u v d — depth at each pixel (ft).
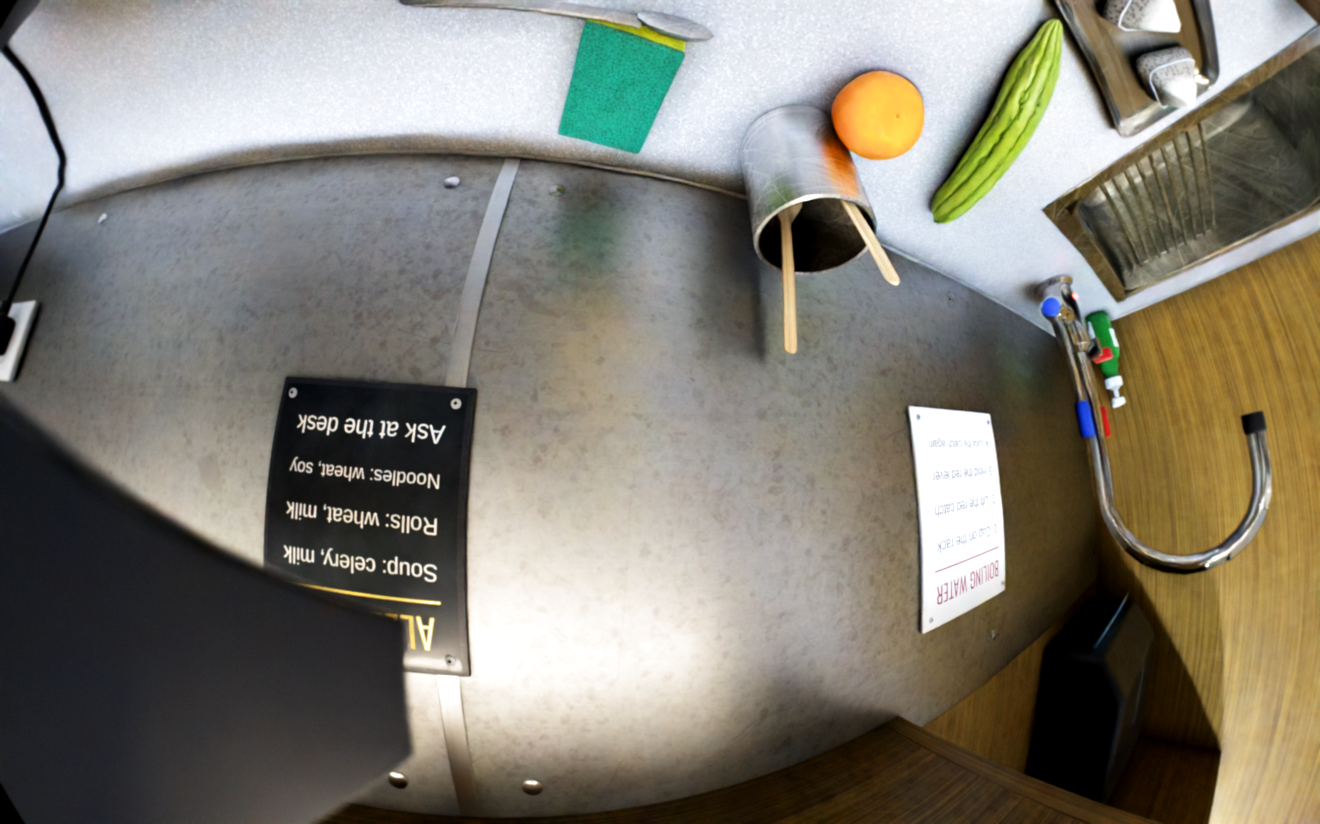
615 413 0.673
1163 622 0.833
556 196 0.749
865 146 0.562
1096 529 1.364
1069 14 0.248
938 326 1.095
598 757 0.491
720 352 0.776
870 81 0.478
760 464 0.740
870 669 0.700
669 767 0.520
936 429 0.936
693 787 0.517
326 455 0.469
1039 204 0.761
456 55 0.459
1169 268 0.825
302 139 0.505
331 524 0.446
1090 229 0.902
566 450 0.628
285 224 0.517
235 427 0.413
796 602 0.688
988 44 0.389
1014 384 1.231
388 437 0.517
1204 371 0.815
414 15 0.354
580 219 0.754
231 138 0.397
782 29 0.466
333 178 0.578
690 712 0.565
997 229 0.916
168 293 0.369
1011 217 0.848
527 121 0.651
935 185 0.800
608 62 0.486
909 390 0.952
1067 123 0.479
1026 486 1.101
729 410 0.748
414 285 0.602
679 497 0.671
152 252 0.348
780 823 0.412
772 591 0.679
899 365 0.963
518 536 0.565
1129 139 0.428
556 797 0.441
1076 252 0.917
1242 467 0.595
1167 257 0.825
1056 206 0.739
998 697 0.821
